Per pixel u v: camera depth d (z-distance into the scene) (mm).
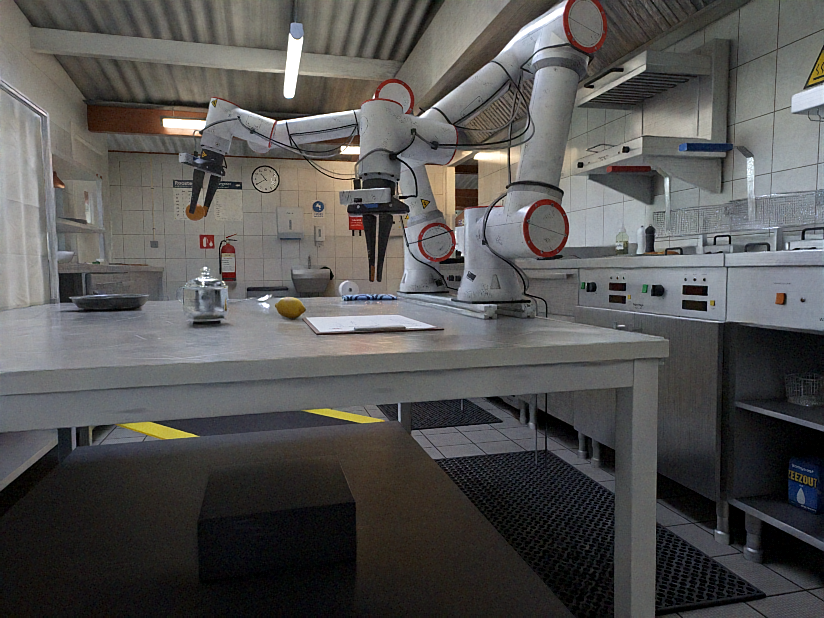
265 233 6225
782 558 1679
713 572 1588
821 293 1386
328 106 5446
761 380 1686
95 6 3795
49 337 948
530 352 784
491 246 1219
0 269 1637
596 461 2427
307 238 6340
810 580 1564
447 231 1670
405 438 2088
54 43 3984
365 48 4467
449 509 1471
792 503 1634
